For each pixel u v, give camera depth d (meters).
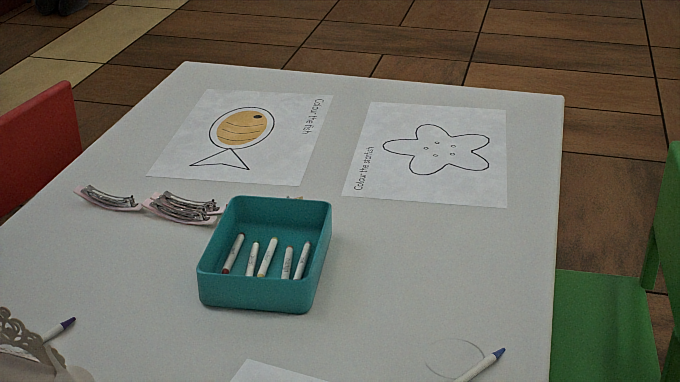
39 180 1.365
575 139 2.370
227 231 0.971
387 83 1.396
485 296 0.893
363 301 0.887
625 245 1.905
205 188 1.097
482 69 2.828
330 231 0.975
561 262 1.850
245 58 2.931
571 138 2.376
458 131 1.236
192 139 1.219
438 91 1.365
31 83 2.753
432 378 0.785
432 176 1.119
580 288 1.286
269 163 1.154
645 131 2.412
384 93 1.360
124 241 0.989
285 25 3.230
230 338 0.836
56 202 1.068
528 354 0.813
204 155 1.176
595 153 2.296
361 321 0.858
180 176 1.124
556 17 3.293
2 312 0.698
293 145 1.201
